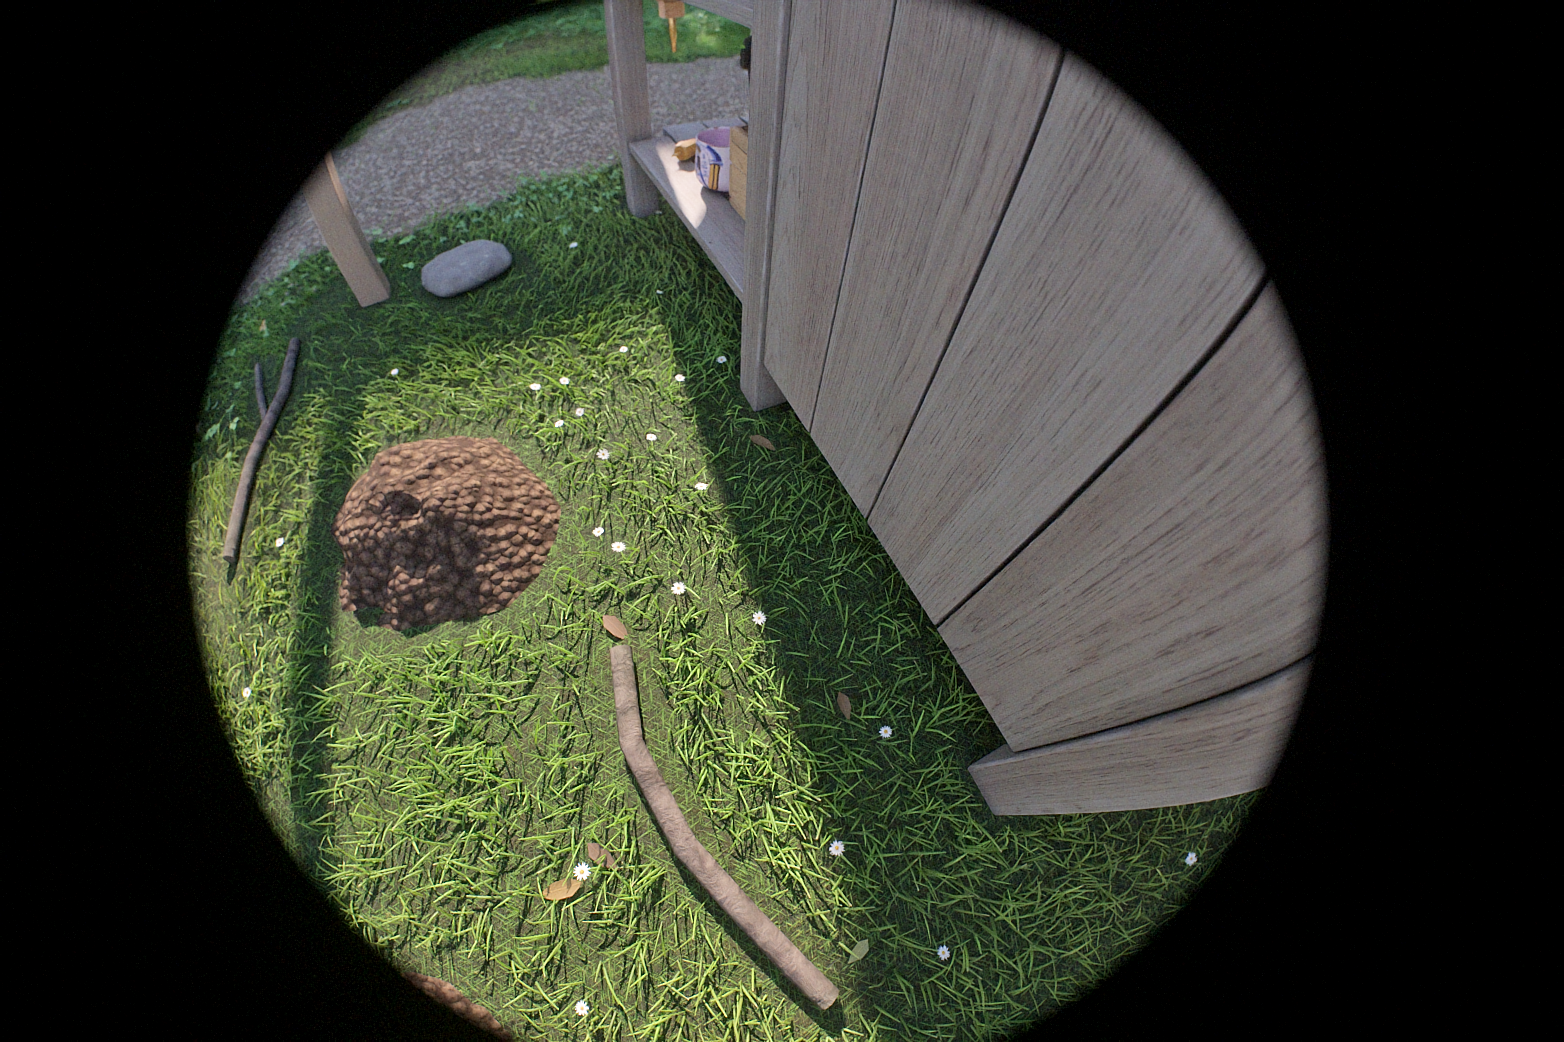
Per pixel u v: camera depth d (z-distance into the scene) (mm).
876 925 441
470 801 497
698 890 471
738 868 483
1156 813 512
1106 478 276
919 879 481
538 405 782
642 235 1039
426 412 753
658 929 450
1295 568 186
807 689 580
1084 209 227
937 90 274
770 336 651
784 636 611
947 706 577
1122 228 213
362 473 701
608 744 538
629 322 893
